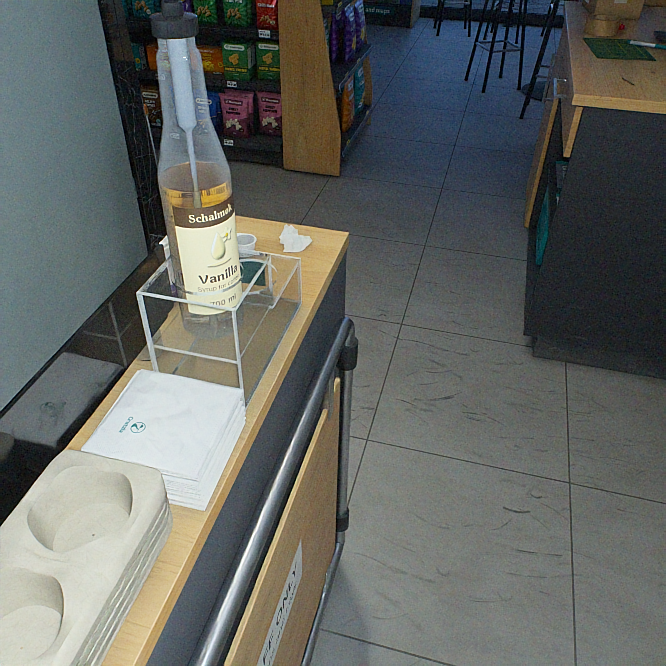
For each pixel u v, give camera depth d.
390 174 3.403
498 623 1.480
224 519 0.660
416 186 3.292
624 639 1.455
